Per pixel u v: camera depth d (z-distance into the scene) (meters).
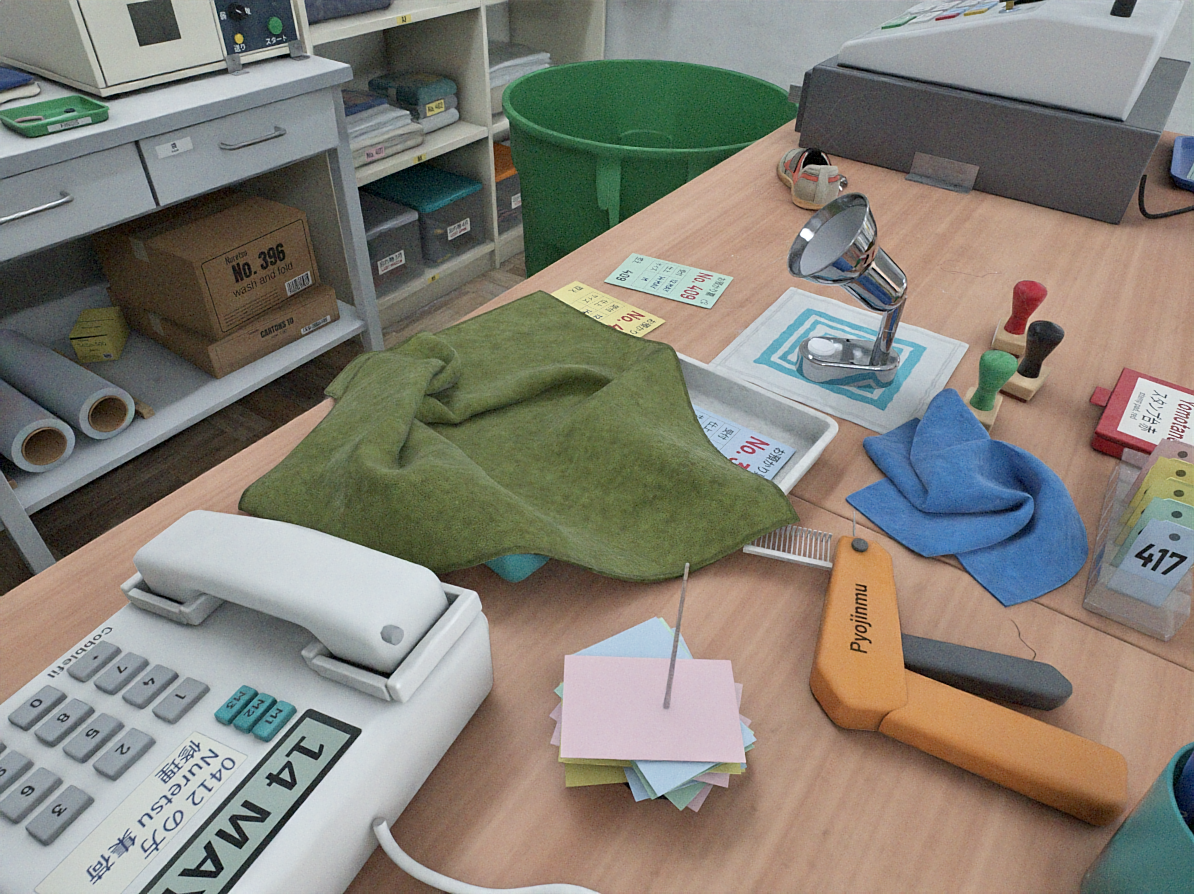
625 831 0.370
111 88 1.441
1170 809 0.291
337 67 1.674
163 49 1.488
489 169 2.484
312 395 2.119
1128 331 0.742
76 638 0.441
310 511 0.497
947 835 0.374
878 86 0.998
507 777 0.388
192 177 1.514
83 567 0.480
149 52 1.469
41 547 1.568
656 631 0.423
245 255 1.808
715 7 2.462
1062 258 0.857
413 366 0.590
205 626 0.405
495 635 0.453
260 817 0.304
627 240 0.853
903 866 0.362
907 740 0.401
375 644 0.338
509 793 0.382
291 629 0.392
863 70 1.021
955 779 0.395
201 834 0.302
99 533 1.713
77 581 0.472
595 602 0.474
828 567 0.482
